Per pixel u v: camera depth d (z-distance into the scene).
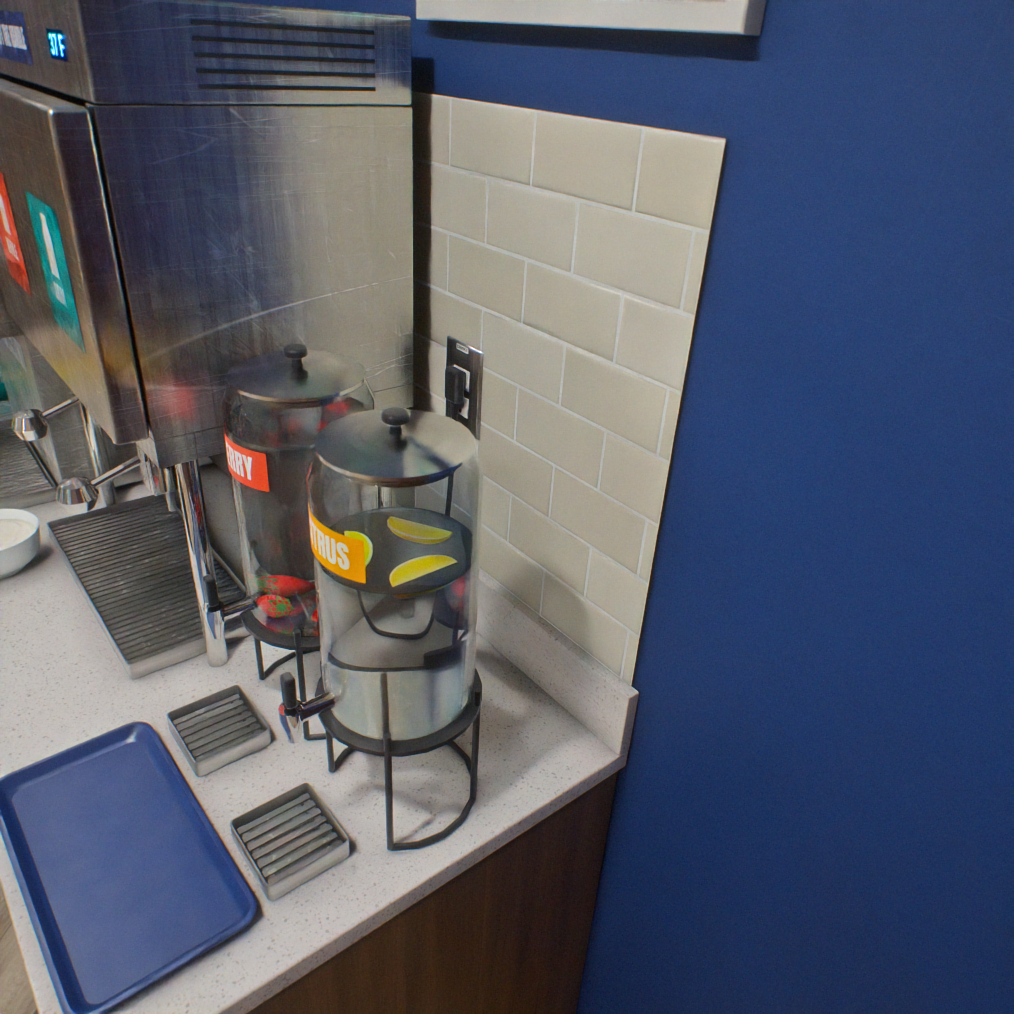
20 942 0.788
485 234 0.979
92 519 1.415
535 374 0.976
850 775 0.782
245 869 0.868
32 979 0.757
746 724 0.872
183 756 0.996
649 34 0.729
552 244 0.891
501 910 1.036
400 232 1.009
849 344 0.662
